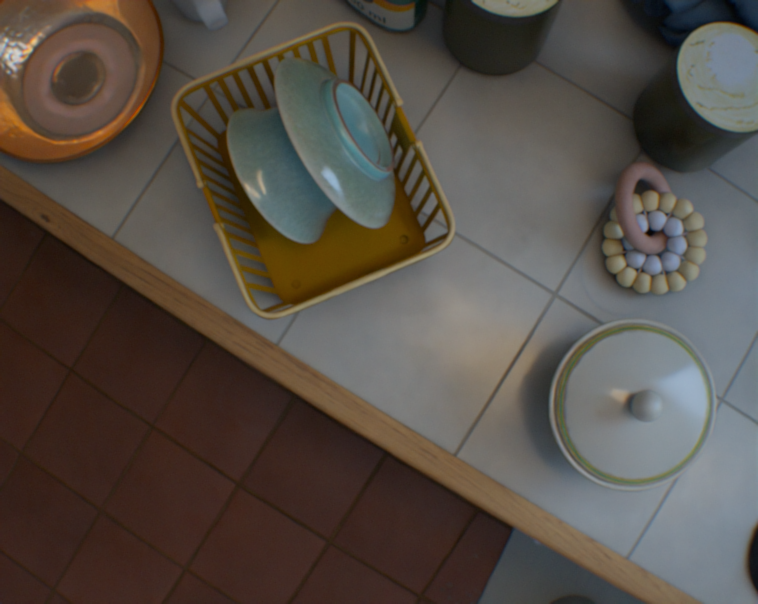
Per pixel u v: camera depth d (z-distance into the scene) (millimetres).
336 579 1419
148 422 1453
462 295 564
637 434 481
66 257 1483
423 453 551
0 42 567
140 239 570
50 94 582
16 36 574
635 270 564
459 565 1419
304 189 471
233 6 588
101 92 582
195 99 580
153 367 1460
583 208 569
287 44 497
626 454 483
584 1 585
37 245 1487
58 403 1456
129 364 1461
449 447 553
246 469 1442
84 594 1418
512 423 554
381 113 577
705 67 472
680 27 542
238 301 565
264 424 1449
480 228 568
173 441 1449
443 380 558
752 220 567
